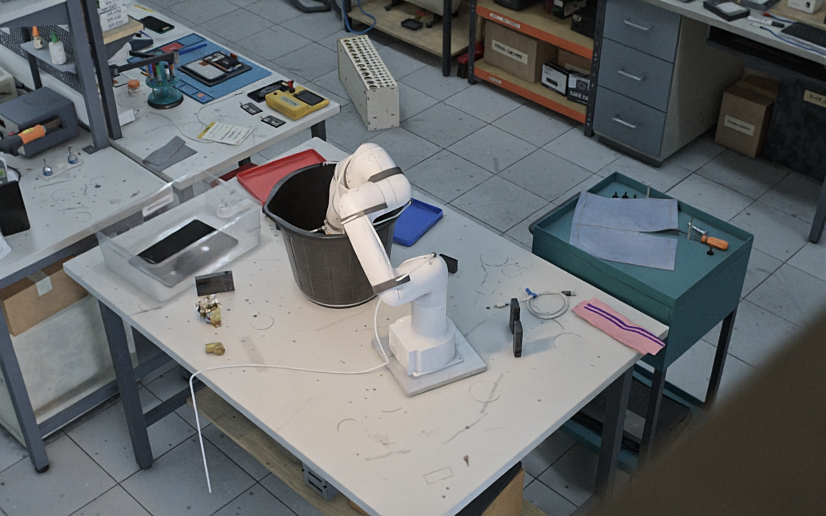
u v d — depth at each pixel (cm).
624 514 21.2
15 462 340.3
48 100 337.7
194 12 596.7
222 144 340.6
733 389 23.9
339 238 253.8
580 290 279.9
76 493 330.3
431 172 469.5
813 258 420.4
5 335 303.1
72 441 347.1
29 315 322.9
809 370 24.4
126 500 328.0
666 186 460.1
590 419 334.3
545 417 244.5
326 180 280.4
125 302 276.9
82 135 345.3
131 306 275.7
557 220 307.0
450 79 535.2
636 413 333.7
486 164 474.3
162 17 412.9
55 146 340.2
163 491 330.7
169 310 274.4
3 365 308.4
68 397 346.9
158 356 354.1
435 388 251.9
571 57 501.3
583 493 329.3
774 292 404.2
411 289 237.4
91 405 340.1
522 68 511.2
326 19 589.1
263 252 293.2
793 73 400.1
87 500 328.1
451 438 239.6
